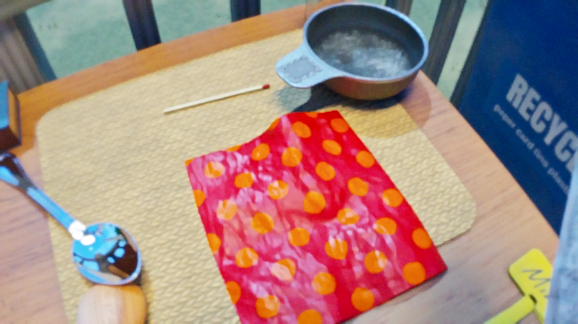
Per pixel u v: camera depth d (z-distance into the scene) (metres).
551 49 0.491
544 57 0.508
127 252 0.292
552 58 0.495
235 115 0.381
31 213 0.329
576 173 0.157
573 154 0.521
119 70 0.421
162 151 0.359
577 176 0.156
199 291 0.292
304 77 0.347
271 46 0.434
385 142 0.365
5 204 0.333
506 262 0.306
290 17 0.468
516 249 0.312
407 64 0.405
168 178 0.344
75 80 0.415
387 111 0.385
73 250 0.299
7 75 0.406
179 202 0.332
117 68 0.423
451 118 0.386
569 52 0.464
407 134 0.370
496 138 0.672
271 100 0.391
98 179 0.343
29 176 0.349
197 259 0.306
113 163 0.352
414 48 0.399
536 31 0.502
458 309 0.287
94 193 0.336
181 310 0.285
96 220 0.322
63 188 0.338
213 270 0.301
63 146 0.363
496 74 0.613
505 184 0.346
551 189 0.586
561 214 0.582
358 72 0.409
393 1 0.613
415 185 0.341
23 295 0.289
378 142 0.365
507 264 0.306
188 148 0.361
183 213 0.326
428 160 0.355
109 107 0.388
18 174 0.342
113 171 0.348
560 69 0.490
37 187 0.330
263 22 0.463
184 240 0.314
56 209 0.312
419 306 0.289
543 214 0.623
